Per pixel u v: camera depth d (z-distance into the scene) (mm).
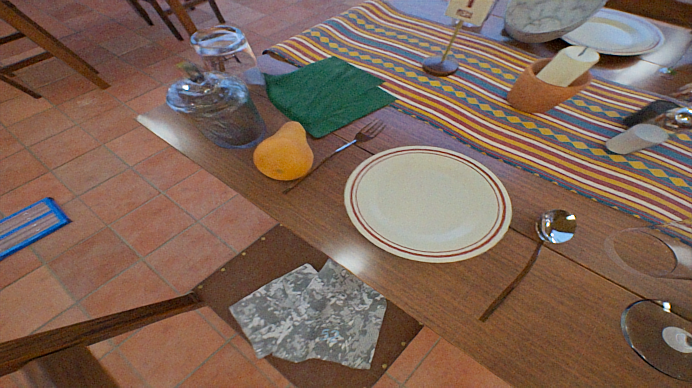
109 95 1414
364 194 274
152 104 1377
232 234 1011
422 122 342
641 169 302
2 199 1094
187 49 1627
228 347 822
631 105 354
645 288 237
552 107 333
